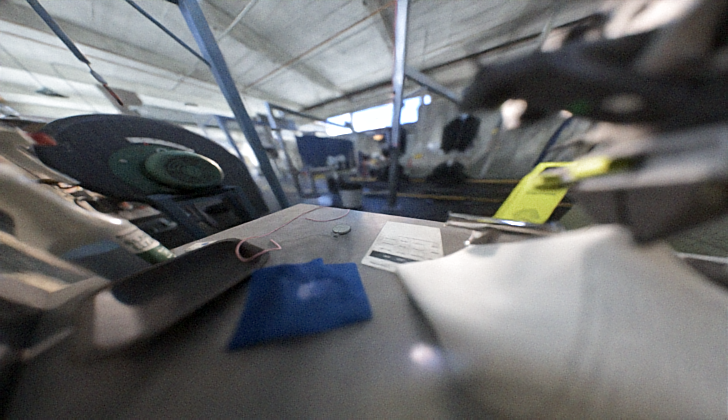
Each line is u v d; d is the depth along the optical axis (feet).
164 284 0.745
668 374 0.231
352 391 0.370
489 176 15.270
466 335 0.366
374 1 8.649
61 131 2.175
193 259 0.876
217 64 2.487
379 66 16.481
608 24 0.356
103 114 2.429
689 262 0.616
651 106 0.283
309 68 15.956
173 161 2.271
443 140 10.801
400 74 4.792
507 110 0.470
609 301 0.283
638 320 0.263
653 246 0.322
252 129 3.138
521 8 10.679
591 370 0.254
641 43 0.274
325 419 0.332
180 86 17.980
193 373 0.421
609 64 0.272
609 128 0.392
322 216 1.559
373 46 13.477
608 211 0.346
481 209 7.124
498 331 0.340
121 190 2.697
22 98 18.458
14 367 0.442
